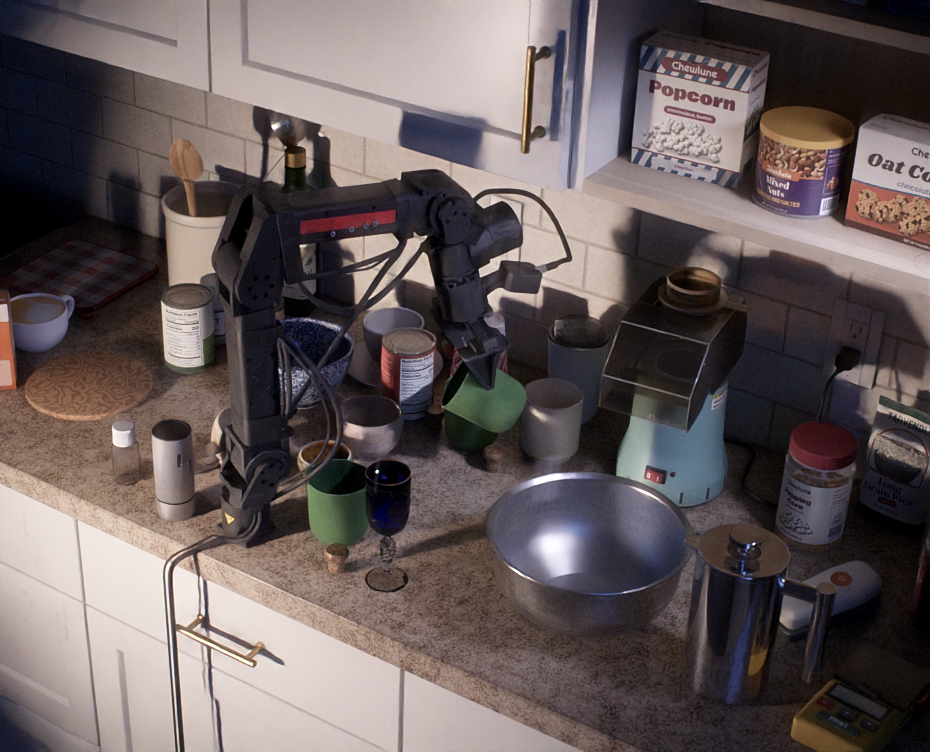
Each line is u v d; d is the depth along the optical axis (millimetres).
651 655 1946
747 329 2268
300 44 2074
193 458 2262
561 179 1944
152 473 2227
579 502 2081
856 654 1915
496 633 1970
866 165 1821
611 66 1918
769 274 2213
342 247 2606
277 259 1906
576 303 2406
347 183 2545
